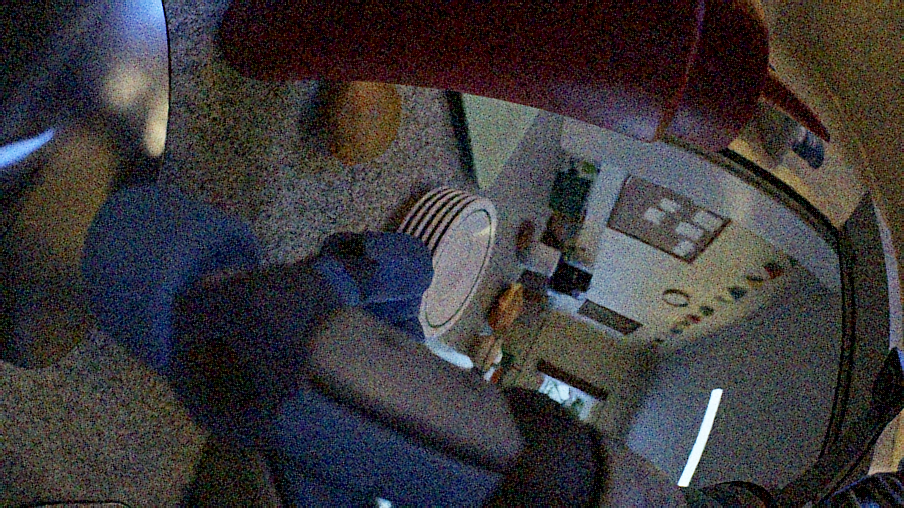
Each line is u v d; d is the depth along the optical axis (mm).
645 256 2556
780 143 420
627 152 647
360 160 150
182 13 54
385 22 51
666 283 2688
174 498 118
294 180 153
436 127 252
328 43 63
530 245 804
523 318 4693
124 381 87
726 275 2043
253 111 113
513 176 505
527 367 5224
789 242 486
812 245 421
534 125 495
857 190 355
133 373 93
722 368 2503
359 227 222
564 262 3021
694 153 538
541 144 587
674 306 2848
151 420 105
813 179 442
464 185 352
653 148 591
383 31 54
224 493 130
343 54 65
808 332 1272
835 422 183
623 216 2287
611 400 4691
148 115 61
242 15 66
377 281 57
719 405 2237
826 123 508
